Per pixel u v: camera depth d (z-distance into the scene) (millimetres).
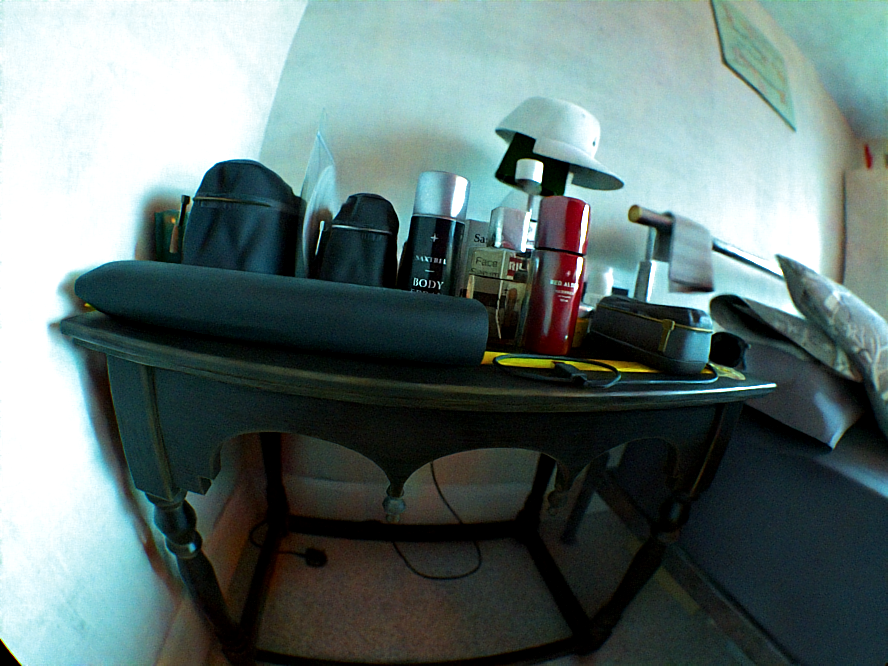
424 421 237
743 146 824
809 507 222
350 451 714
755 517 305
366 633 421
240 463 630
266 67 484
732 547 319
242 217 261
